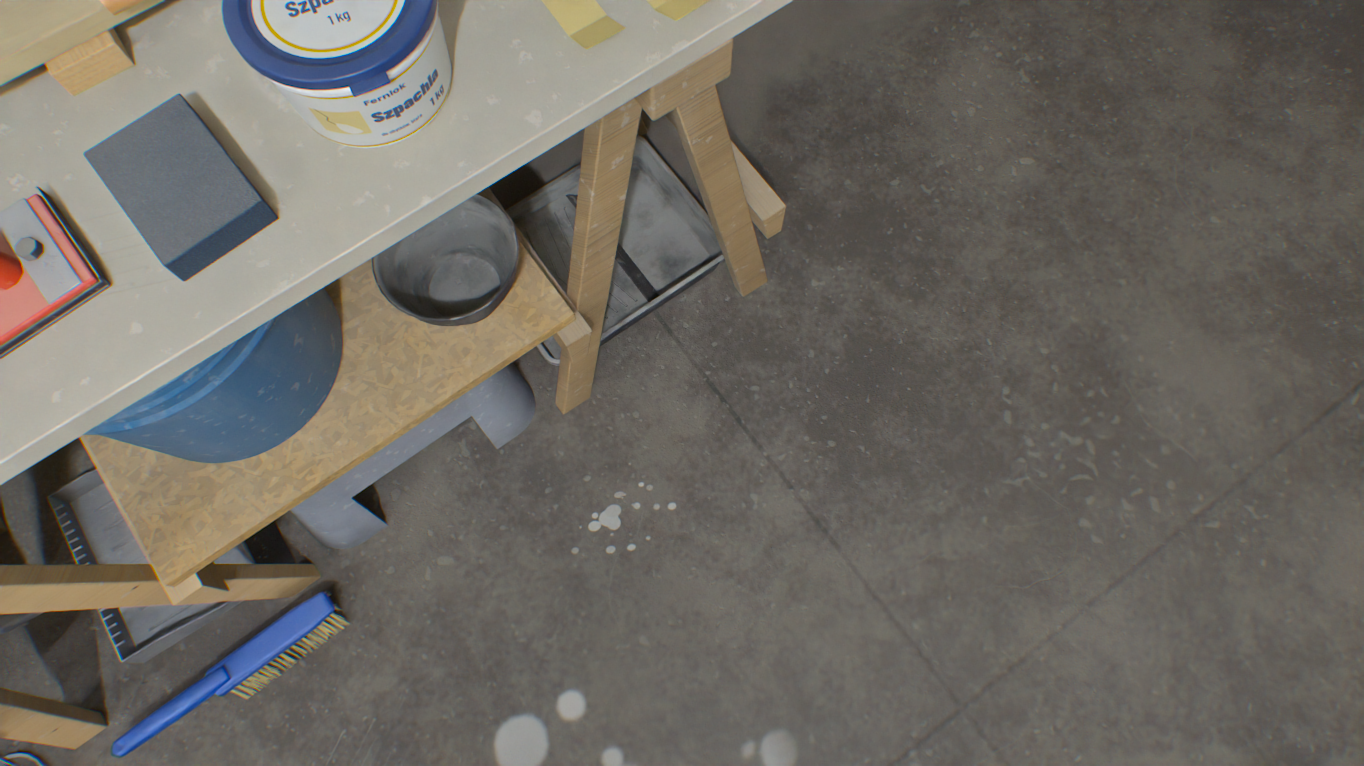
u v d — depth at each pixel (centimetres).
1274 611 120.2
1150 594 121.1
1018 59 148.1
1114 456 127.1
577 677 118.8
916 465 127.1
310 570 121.9
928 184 141.0
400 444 112.4
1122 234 137.9
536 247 134.3
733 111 145.7
